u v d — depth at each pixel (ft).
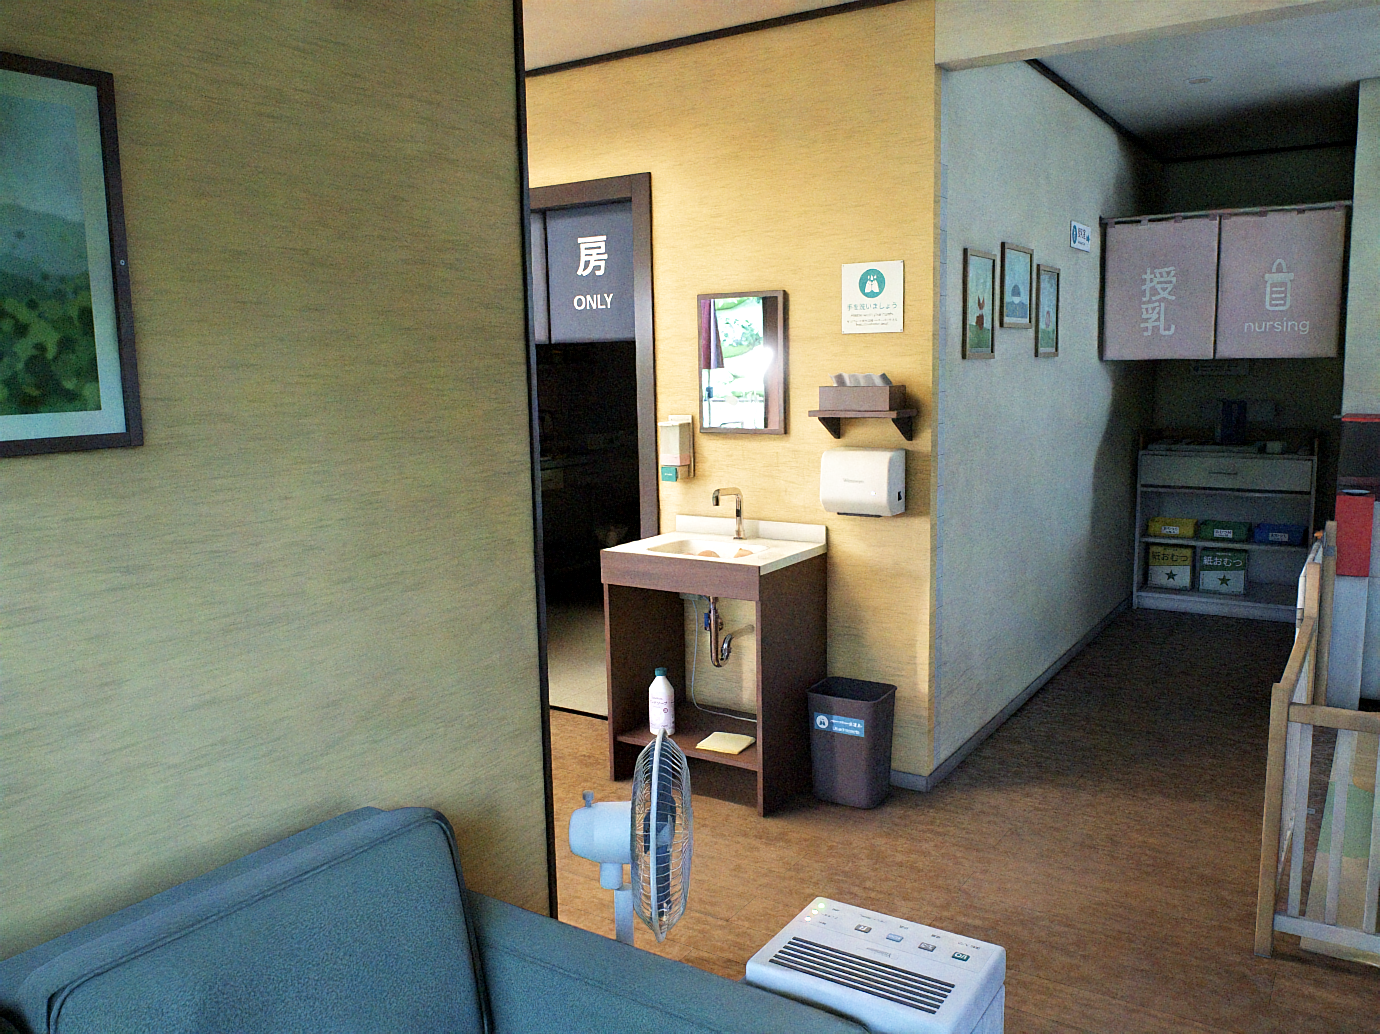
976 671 12.847
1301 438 18.331
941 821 10.922
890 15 10.793
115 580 4.446
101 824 4.454
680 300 12.587
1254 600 18.804
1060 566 15.794
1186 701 14.473
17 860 4.179
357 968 4.399
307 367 5.167
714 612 11.888
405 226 5.614
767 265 11.912
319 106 5.127
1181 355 16.162
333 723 5.425
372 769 5.654
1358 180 14.480
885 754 11.404
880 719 11.172
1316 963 8.204
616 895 6.107
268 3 4.862
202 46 4.611
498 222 6.181
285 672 5.169
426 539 5.874
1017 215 13.101
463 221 5.954
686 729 12.252
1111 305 16.613
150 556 4.567
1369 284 14.569
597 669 16.580
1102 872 9.761
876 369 11.373
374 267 5.463
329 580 5.352
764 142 11.736
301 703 5.257
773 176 11.731
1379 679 14.060
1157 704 14.379
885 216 11.099
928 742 11.635
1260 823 10.682
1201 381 20.409
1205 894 9.311
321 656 5.340
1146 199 19.310
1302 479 17.934
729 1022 4.464
